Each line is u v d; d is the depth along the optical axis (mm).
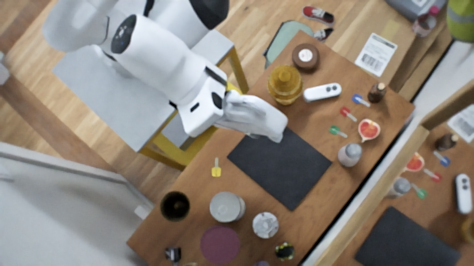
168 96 623
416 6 1416
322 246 954
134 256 1135
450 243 250
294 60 1102
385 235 427
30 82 2175
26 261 693
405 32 1381
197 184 1092
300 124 1089
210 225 1064
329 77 1105
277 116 618
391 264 334
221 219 958
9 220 780
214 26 640
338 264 549
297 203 1037
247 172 1071
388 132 1053
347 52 1487
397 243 363
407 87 1429
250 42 2042
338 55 1115
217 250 967
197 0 592
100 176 1652
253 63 2016
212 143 1110
